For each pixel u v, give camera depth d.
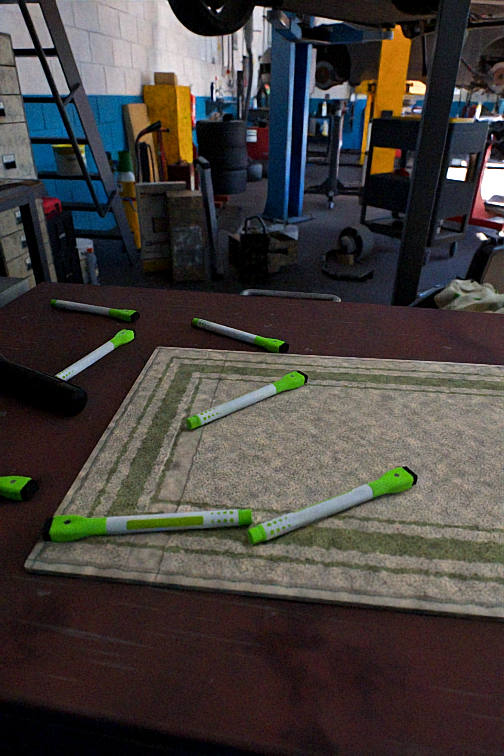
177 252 3.232
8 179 1.871
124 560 0.292
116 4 4.276
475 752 0.210
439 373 0.496
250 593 0.276
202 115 7.253
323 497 0.340
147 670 0.240
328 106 13.343
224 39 8.084
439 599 0.271
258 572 0.286
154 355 0.523
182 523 0.308
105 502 0.334
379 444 0.393
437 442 0.396
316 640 0.255
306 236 4.452
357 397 0.454
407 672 0.240
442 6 1.728
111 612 0.267
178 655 0.247
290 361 0.514
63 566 0.288
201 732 0.216
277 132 4.613
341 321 0.618
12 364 0.459
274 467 0.367
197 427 0.410
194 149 6.452
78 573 0.284
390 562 0.293
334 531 0.314
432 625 0.262
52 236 2.790
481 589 0.277
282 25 3.357
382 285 3.316
